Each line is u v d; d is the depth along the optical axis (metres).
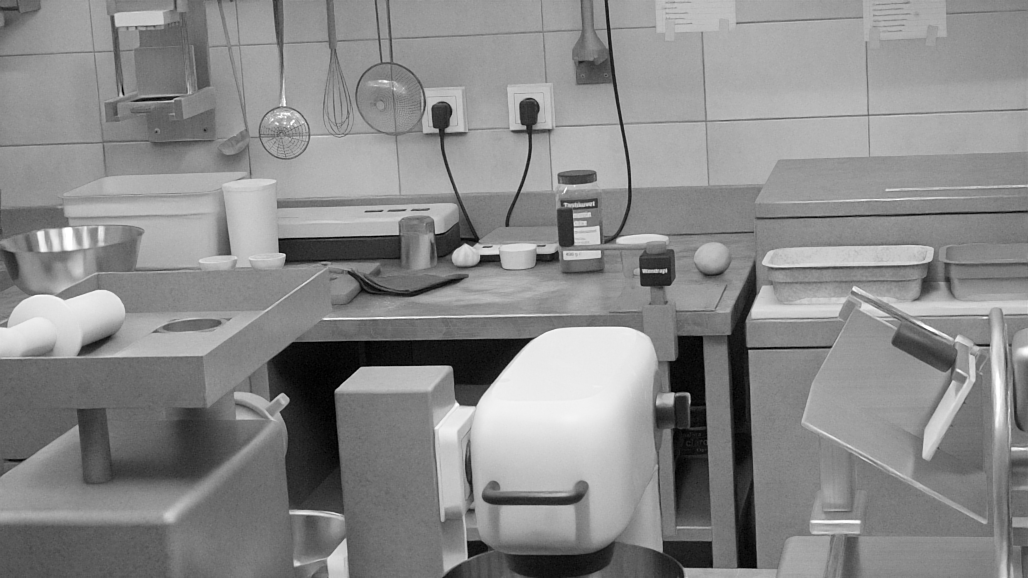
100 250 3.755
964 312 3.369
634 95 4.109
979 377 2.113
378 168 4.238
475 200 4.189
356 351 4.223
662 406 1.845
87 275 3.762
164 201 4.031
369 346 4.262
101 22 4.288
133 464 1.863
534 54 4.130
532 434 1.657
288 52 4.225
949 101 3.995
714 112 4.085
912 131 4.020
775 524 3.496
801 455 3.464
